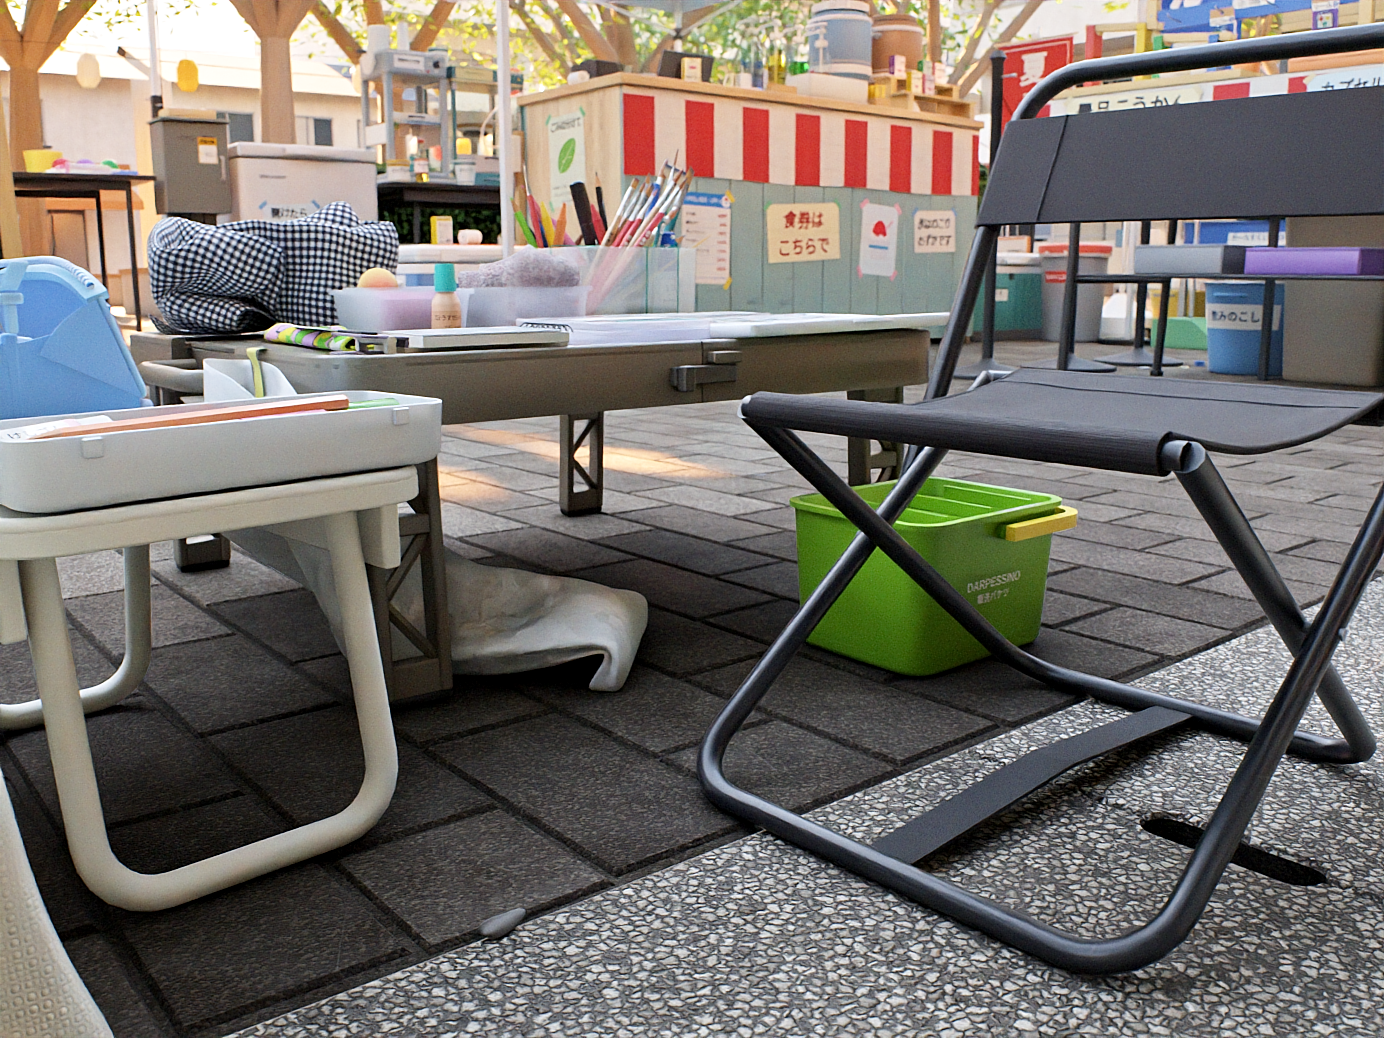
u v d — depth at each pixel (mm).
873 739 711
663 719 746
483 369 736
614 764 677
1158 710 727
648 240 1181
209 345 918
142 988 462
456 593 845
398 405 553
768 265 4165
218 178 4775
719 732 646
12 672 834
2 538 445
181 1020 437
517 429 2178
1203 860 463
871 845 558
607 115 3746
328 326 958
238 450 501
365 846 582
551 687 805
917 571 715
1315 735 671
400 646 826
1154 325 4696
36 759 680
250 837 586
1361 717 598
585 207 1192
